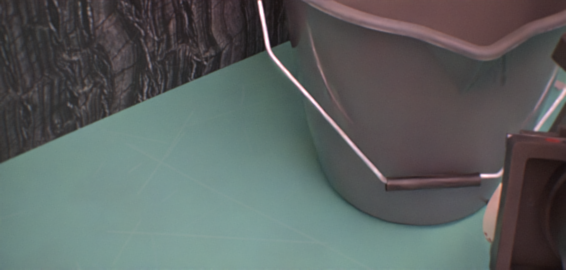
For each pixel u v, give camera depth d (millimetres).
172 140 862
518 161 341
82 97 857
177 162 834
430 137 630
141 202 788
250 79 946
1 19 739
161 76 912
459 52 523
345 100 639
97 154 846
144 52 876
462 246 735
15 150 839
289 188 801
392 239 745
